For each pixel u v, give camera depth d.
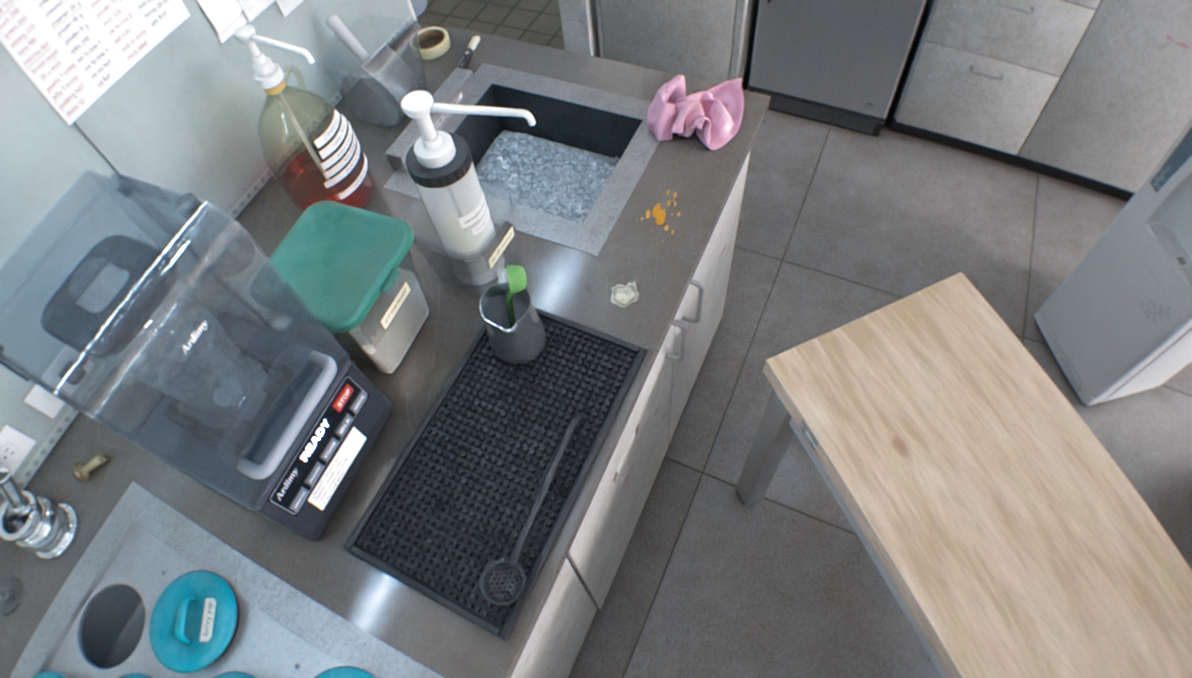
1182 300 1.376
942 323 1.159
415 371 1.020
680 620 1.624
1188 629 0.841
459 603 0.829
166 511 0.928
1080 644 0.860
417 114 0.806
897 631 1.557
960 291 1.191
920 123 2.287
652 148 1.227
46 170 0.863
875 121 2.362
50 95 0.829
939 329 1.153
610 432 0.937
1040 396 1.067
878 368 1.125
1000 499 0.986
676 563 1.698
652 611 1.641
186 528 0.911
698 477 1.813
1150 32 1.641
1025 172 2.288
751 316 2.070
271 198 1.255
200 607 0.837
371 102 1.380
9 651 0.825
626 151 1.229
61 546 0.895
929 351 1.133
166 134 1.035
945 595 0.922
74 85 0.857
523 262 1.114
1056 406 1.055
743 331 2.044
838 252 2.170
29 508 0.845
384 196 1.227
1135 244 1.492
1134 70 1.755
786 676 1.532
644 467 1.455
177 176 1.083
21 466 0.952
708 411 1.914
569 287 1.078
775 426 1.295
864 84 2.253
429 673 0.788
